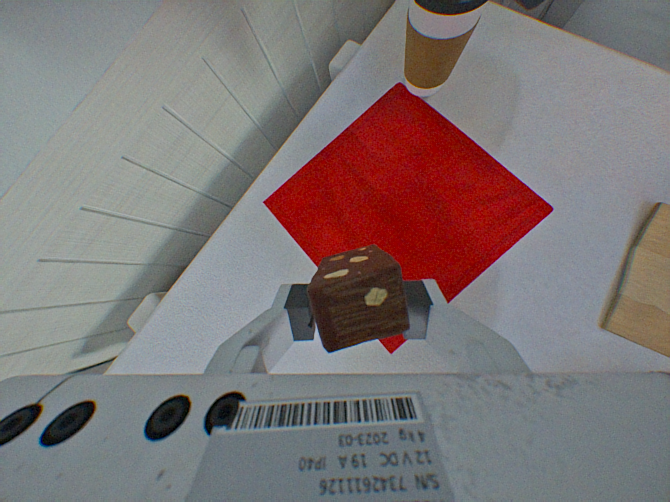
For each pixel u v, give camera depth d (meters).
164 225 0.313
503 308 0.230
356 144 0.279
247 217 0.288
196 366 0.268
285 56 0.304
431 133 0.266
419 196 0.257
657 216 0.212
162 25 0.192
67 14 0.154
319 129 0.292
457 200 0.250
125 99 0.201
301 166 0.288
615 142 0.237
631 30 0.599
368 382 0.052
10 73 0.150
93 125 0.195
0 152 0.166
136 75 0.198
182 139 0.262
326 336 0.075
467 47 0.279
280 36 0.282
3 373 0.258
